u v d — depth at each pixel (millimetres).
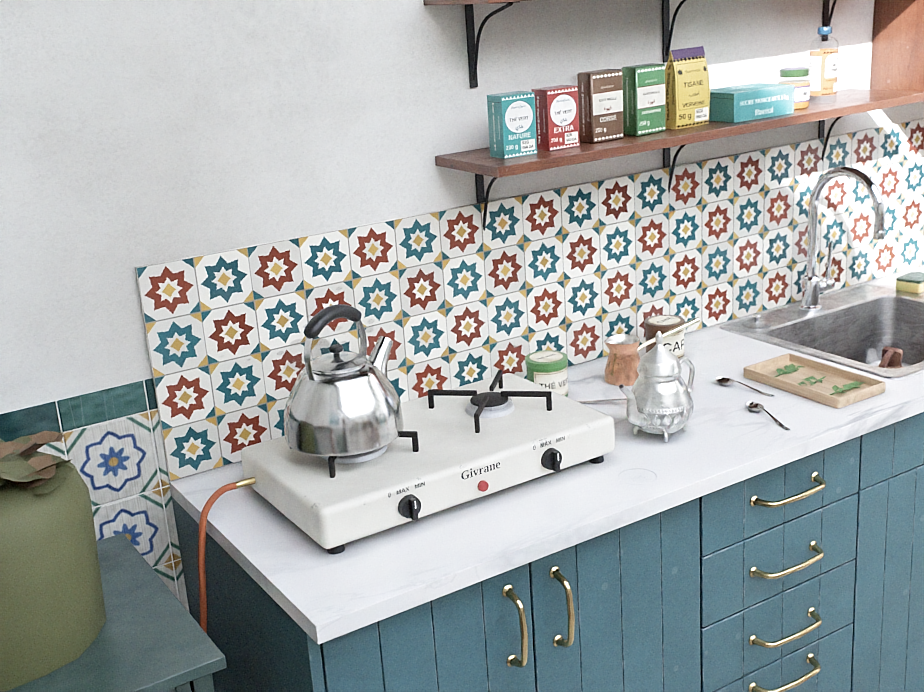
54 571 1616
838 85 2808
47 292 1894
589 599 1918
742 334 2667
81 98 1854
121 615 1781
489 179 2316
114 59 1868
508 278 2386
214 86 1967
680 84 2333
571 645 1920
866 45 2828
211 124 1979
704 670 2124
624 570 1948
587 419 2009
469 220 2300
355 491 1787
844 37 2780
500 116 2115
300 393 1850
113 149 1899
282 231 2096
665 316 2555
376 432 1840
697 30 2524
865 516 2287
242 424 2129
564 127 2195
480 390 2183
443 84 2209
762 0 2608
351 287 2188
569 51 2351
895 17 2762
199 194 1995
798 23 2686
